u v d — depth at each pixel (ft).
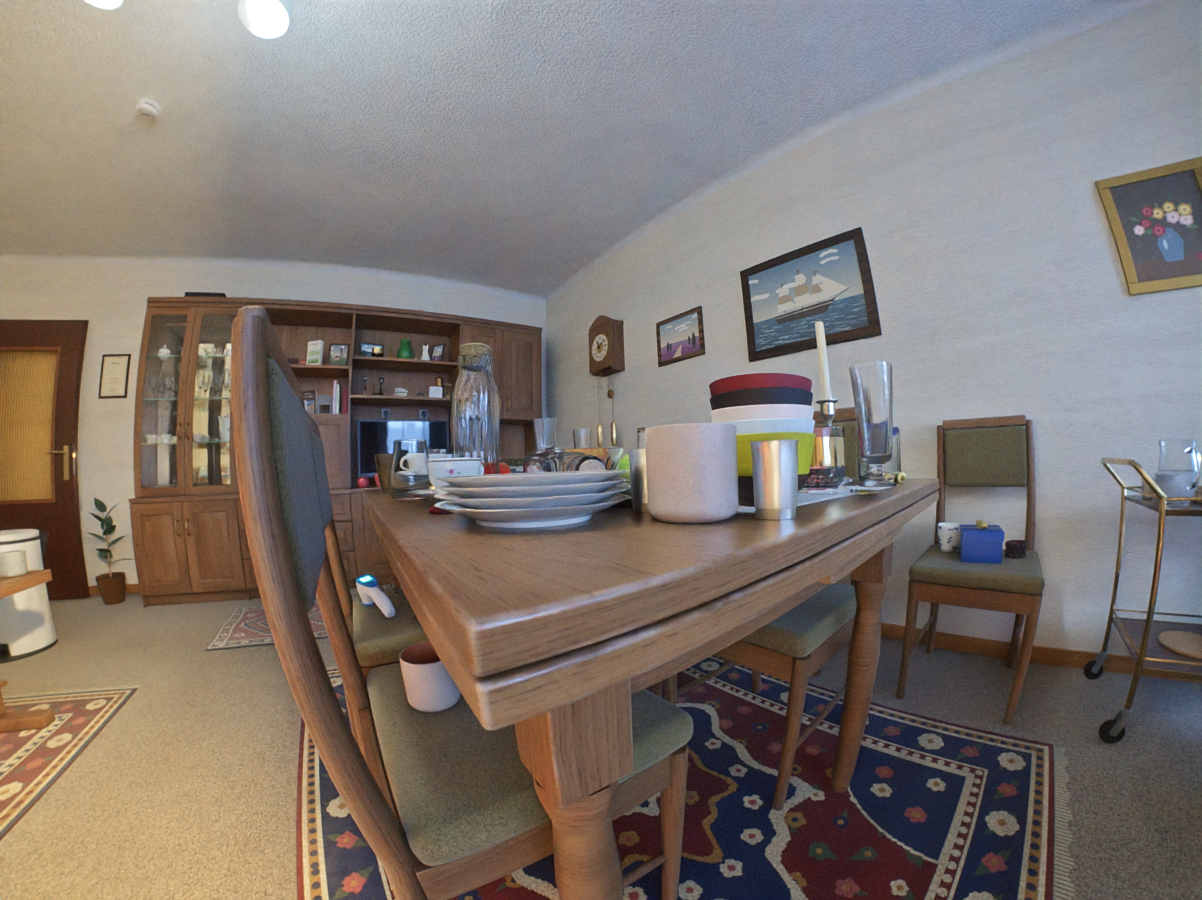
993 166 3.100
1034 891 0.887
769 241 6.131
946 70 3.061
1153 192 1.646
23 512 3.210
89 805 1.002
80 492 4.397
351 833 1.819
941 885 1.199
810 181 5.334
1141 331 2.119
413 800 0.956
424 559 0.669
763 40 3.422
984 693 2.943
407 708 1.499
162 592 4.929
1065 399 2.963
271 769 2.209
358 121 4.230
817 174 5.211
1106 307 2.409
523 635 0.421
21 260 2.925
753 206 6.291
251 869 1.229
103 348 4.682
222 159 3.793
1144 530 2.204
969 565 3.026
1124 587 2.342
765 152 5.801
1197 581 1.665
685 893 1.614
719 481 1.009
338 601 1.692
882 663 4.139
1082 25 1.533
